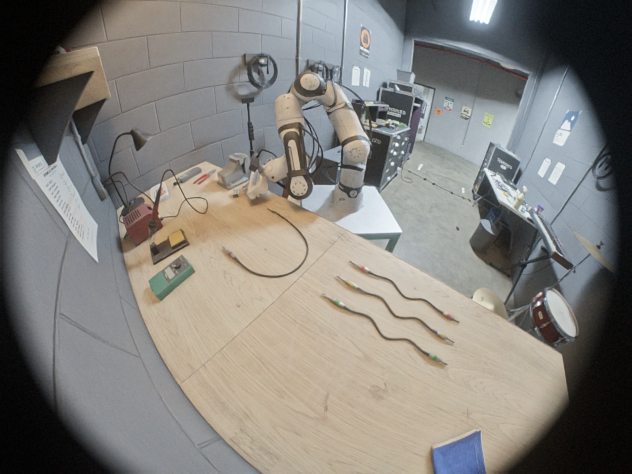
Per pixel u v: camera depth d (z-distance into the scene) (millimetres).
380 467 166
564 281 614
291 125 638
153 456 70
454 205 2605
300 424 255
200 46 655
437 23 1689
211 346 369
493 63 2490
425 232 2071
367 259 588
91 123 378
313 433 240
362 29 1492
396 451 189
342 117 665
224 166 1324
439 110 4834
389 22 1745
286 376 337
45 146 123
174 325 389
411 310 454
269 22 826
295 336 410
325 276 540
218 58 795
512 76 2300
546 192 1118
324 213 943
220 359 349
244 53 895
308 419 265
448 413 228
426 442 189
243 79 1030
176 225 675
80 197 291
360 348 387
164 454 83
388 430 231
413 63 4319
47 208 129
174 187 909
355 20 1322
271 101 1328
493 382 247
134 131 588
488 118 3718
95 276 239
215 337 387
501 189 1669
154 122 741
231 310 447
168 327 381
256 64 1006
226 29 680
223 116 1095
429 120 5310
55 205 153
